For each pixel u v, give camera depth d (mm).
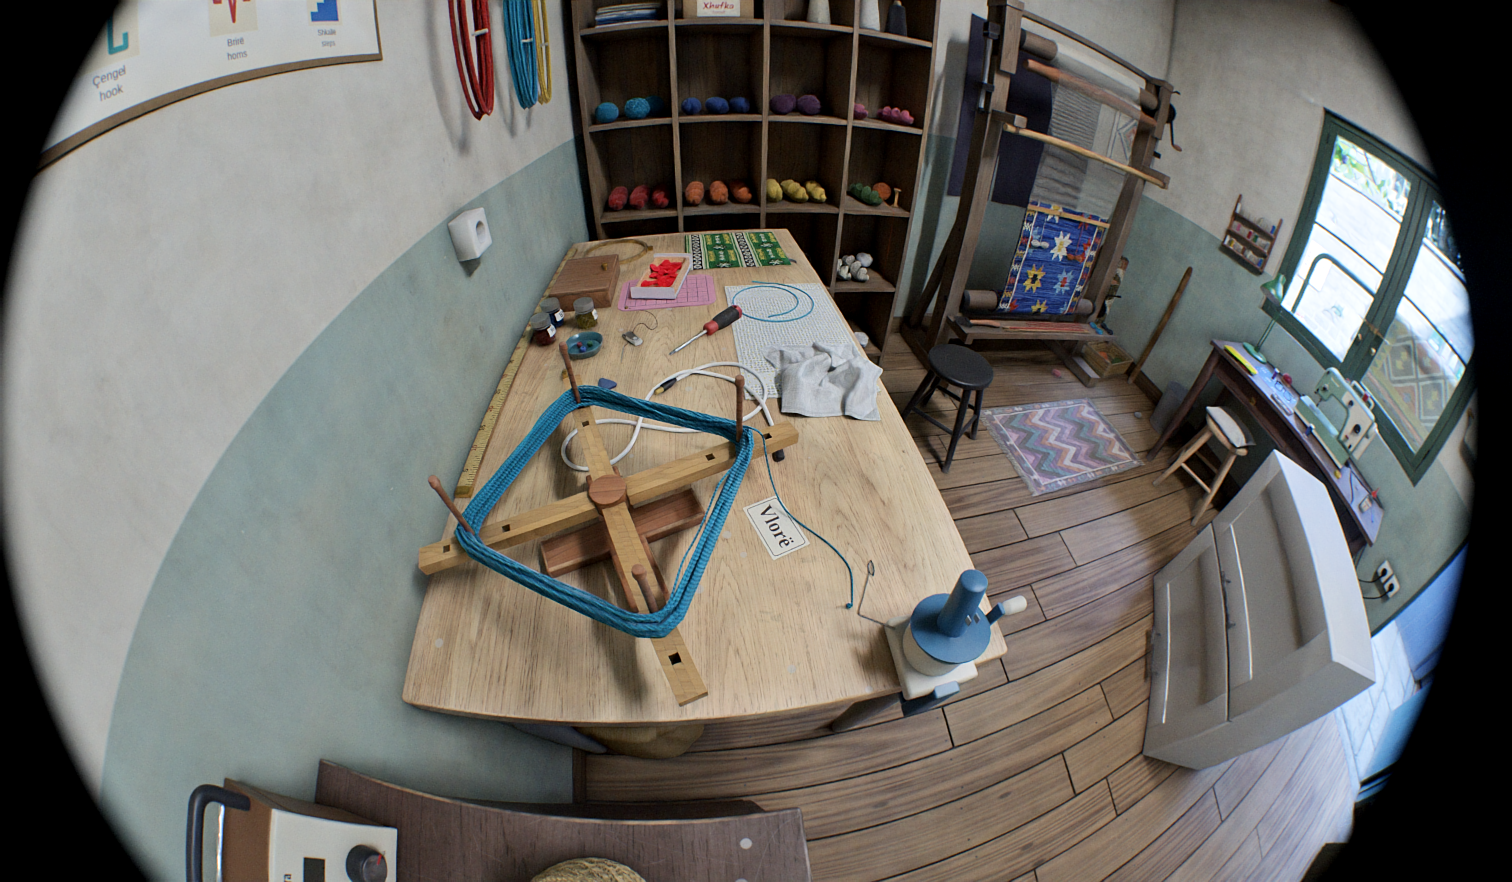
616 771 905
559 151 1167
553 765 730
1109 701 904
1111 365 2078
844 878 683
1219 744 511
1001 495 1565
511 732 605
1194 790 553
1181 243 1575
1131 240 1971
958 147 1691
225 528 185
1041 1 1112
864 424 713
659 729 737
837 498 604
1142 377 2075
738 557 538
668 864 208
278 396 262
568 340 879
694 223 1895
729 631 466
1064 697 956
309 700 227
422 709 396
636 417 728
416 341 512
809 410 729
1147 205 1758
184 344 149
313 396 311
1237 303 1265
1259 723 394
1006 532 1437
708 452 539
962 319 1832
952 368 1518
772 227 1945
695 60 1385
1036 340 2458
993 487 1597
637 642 453
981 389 1599
